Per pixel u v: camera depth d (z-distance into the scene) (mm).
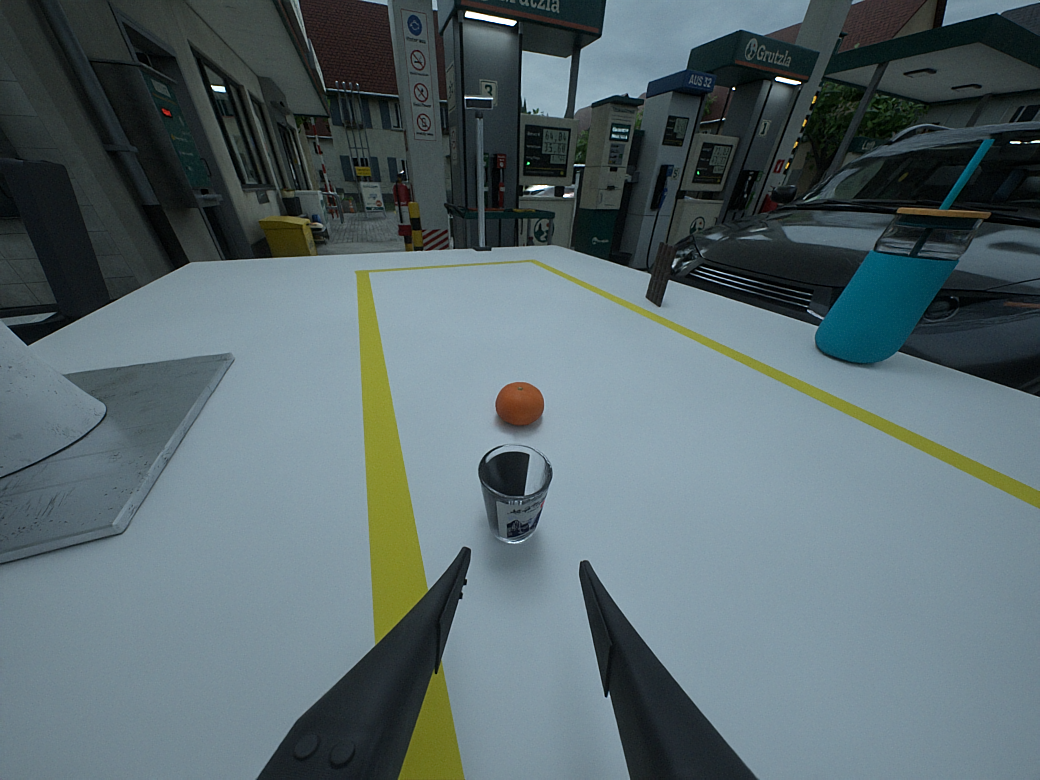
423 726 146
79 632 173
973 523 244
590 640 176
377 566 208
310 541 221
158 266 2301
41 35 1653
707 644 175
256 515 237
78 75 1783
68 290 1582
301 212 6325
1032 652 173
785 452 308
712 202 4079
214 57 4021
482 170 1090
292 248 4336
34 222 1429
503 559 214
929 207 1554
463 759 138
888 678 164
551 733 145
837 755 140
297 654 168
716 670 166
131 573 200
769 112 3717
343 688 74
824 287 1251
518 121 2804
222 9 3634
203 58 3839
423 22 2361
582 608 190
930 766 138
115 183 2015
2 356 249
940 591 201
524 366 444
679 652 172
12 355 255
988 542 230
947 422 355
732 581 204
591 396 384
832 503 258
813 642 177
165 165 2308
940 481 280
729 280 1531
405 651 87
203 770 133
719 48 3219
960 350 1014
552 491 263
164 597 189
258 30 4145
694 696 157
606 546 223
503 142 2932
